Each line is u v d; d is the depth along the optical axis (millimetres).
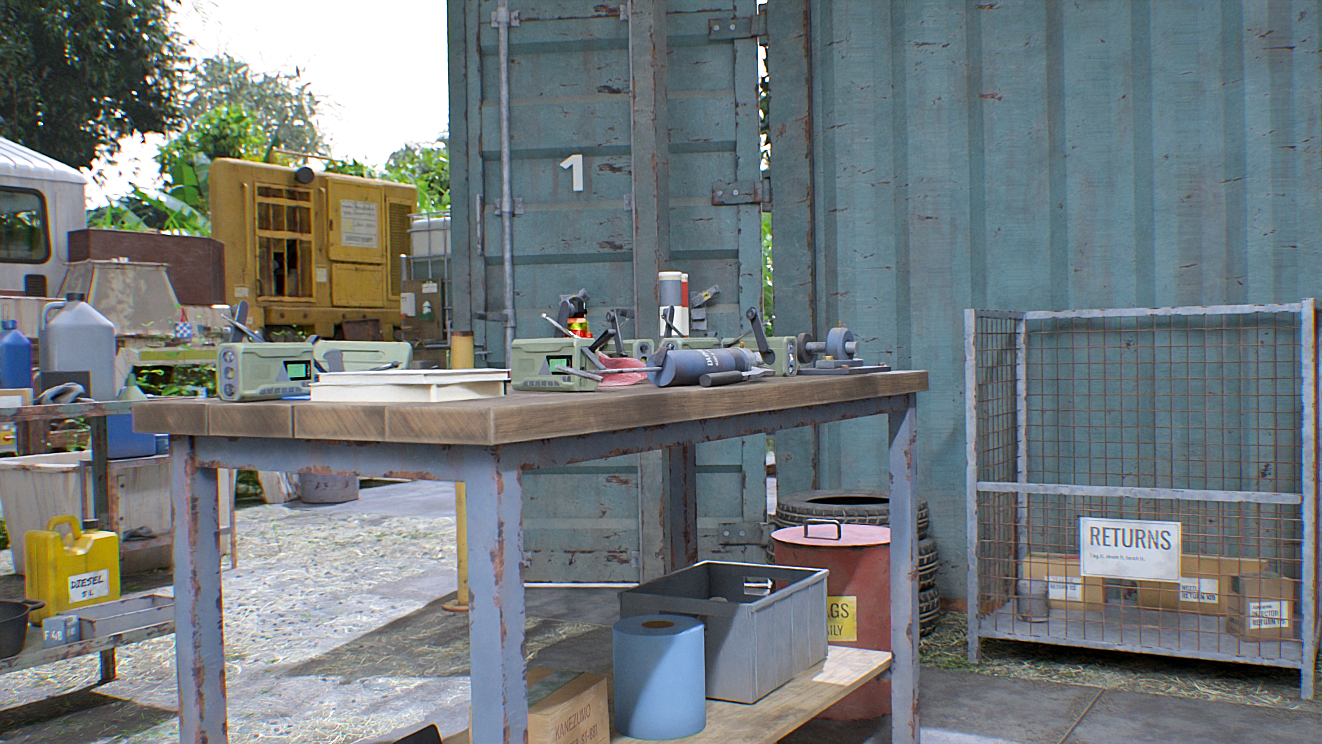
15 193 9581
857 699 2919
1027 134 3969
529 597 4465
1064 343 3904
